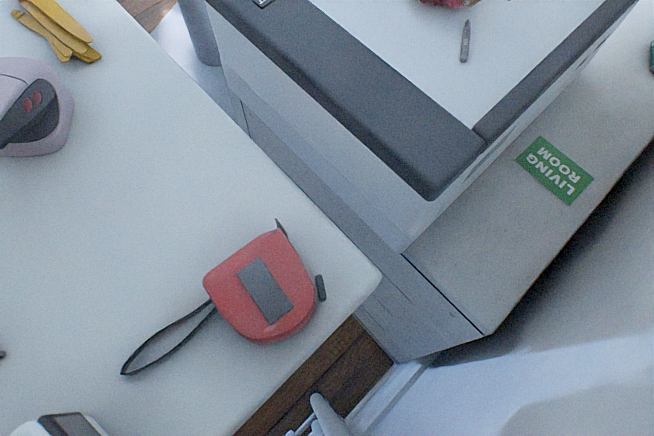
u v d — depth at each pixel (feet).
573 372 1.001
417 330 2.202
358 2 1.468
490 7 1.457
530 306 1.781
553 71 1.254
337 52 1.286
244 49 1.495
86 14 1.643
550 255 1.617
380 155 1.199
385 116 1.184
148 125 1.420
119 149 1.380
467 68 1.340
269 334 1.026
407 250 1.629
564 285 1.611
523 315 1.761
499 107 1.198
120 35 1.596
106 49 1.566
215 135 1.403
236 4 1.375
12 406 1.058
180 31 4.724
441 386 1.983
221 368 1.096
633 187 1.907
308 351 1.121
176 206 1.293
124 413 1.051
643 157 2.230
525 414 1.038
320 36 1.314
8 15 1.641
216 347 1.118
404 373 2.735
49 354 1.111
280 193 1.311
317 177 1.900
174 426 1.039
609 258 1.424
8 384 1.080
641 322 0.921
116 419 1.046
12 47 1.570
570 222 1.675
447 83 1.315
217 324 1.143
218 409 1.055
